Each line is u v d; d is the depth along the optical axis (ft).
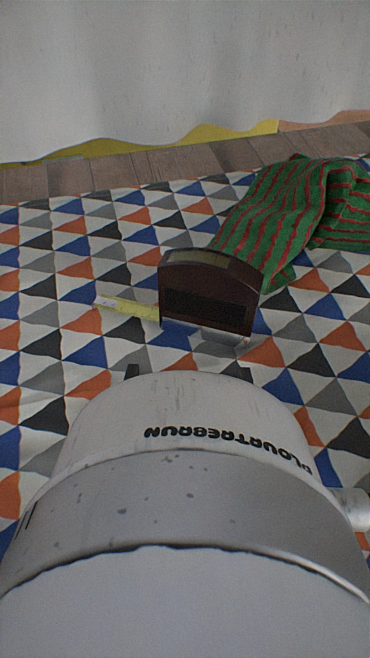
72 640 0.172
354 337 0.928
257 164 1.368
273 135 1.482
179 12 1.206
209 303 0.837
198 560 0.196
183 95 1.384
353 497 0.375
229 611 0.176
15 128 1.313
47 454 0.772
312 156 1.394
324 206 1.067
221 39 1.323
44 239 1.145
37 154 1.394
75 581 0.196
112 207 1.230
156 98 1.335
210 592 0.183
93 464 0.271
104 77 1.331
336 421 0.806
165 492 0.231
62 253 1.110
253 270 0.797
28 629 0.186
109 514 0.225
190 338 0.932
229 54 1.340
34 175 1.343
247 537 0.211
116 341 0.930
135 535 0.209
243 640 0.167
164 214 1.207
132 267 1.073
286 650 0.168
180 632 0.168
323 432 0.793
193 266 0.776
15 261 1.093
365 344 0.917
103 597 0.185
